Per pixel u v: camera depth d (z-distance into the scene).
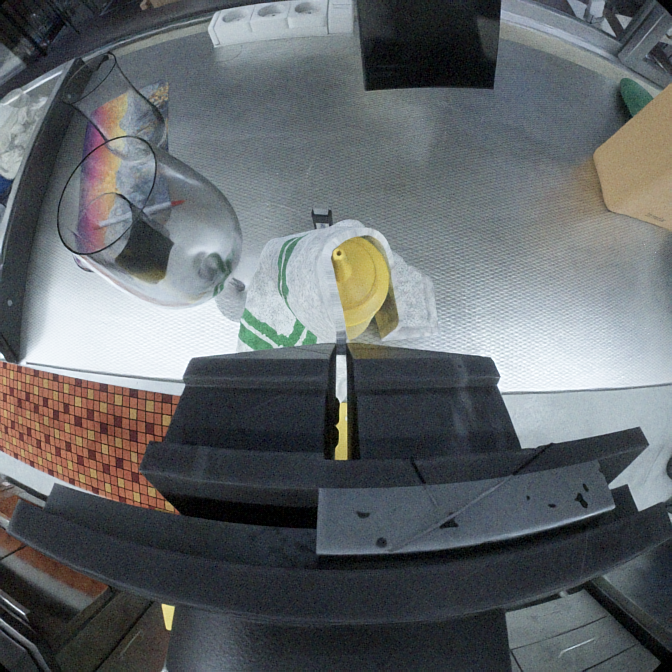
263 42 0.363
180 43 0.372
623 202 0.291
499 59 0.347
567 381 0.316
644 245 0.321
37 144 0.318
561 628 0.682
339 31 0.348
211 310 0.337
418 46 0.262
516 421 1.075
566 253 0.326
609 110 0.336
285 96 0.353
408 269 0.318
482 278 0.328
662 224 0.306
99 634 0.547
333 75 0.353
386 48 0.264
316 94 0.351
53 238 0.356
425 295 0.323
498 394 0.051
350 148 0.344
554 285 0.324
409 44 0.260
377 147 0.342
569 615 0.734
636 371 0.311
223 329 0.335
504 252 0.329
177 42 0.373
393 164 0.340
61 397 1.149
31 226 0.349
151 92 0.364
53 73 0.327
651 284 0.317
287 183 0.343
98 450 1.126
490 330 0.324
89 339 0.342
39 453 1.138
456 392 0.052
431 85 0.304
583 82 0.341
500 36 0.376
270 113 0.351
